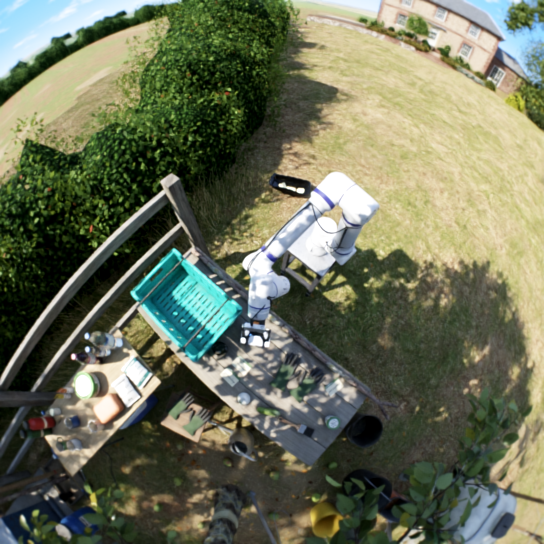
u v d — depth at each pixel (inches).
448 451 58.79
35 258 52.81
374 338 80.84
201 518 51.45
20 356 33.82
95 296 80.99
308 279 90.20
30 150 48.19
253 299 38.71
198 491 56.84
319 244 64.43
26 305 54.31
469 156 139.18
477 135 165.19
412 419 66.90
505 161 150.05
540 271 94.29
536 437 48.63
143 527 45.98
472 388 69.35
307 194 101.49
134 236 78.92
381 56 259.81
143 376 47.81
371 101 158.68
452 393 69.87
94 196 58.77
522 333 77.63
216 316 55.43
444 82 237.66
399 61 257.85
